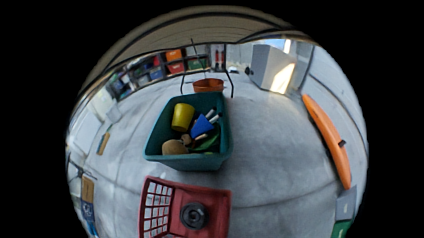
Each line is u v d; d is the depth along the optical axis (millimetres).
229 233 405
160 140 450
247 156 626
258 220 432
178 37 148
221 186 540
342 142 322
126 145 705
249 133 718
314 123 839
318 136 747
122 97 1620
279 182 532
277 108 922
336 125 584
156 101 1061
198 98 558
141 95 1372
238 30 106
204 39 292
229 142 335
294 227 359
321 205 373
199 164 435
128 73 962
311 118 839
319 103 912
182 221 396
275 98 1058
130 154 651
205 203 485
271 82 990
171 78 1665
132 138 743
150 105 1027
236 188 532
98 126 1008
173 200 488
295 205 440
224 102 456
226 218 229
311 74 703
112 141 764
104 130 983
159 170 585
